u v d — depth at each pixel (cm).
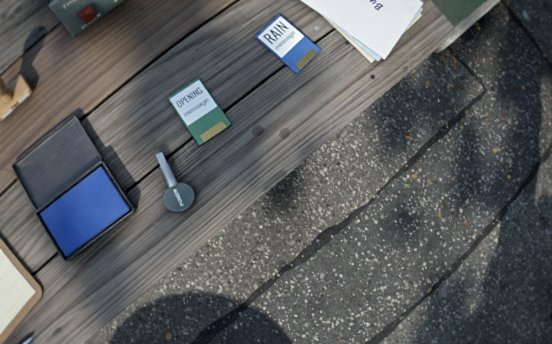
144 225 49.9
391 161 131.8
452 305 128.6
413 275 128.7
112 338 119.3
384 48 53.7
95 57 51.6
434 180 132.4
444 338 127.3
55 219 47.7
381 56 53.7
